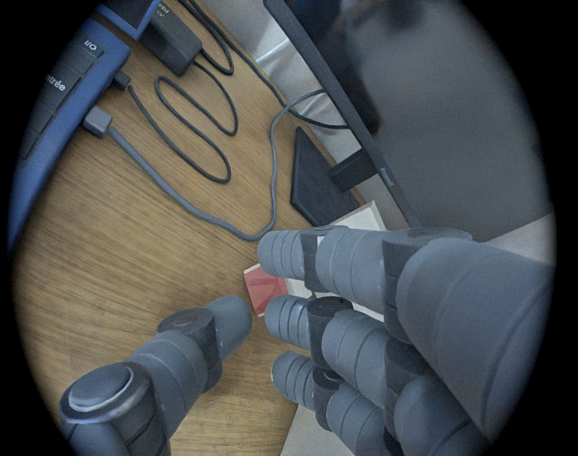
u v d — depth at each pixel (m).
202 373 0.111
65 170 0.138
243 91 0.330
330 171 0.438
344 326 0.110
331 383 0.130
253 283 0.218
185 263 0.187
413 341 0.063
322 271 0.107
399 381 0.077
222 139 0.265
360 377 0.095
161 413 0.085
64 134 0.130
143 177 0.181
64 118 0.132
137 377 0.081
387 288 0.079
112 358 0.131
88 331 0.126
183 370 0.101
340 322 0.114
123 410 0.068
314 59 0.261
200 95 0.259
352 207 0.487
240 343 0.149
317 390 0.131
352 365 0.099
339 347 0.108
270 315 0.147
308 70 0.417
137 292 0.154
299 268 0.125
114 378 0.076
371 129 0.316
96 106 0.153
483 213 0.400
